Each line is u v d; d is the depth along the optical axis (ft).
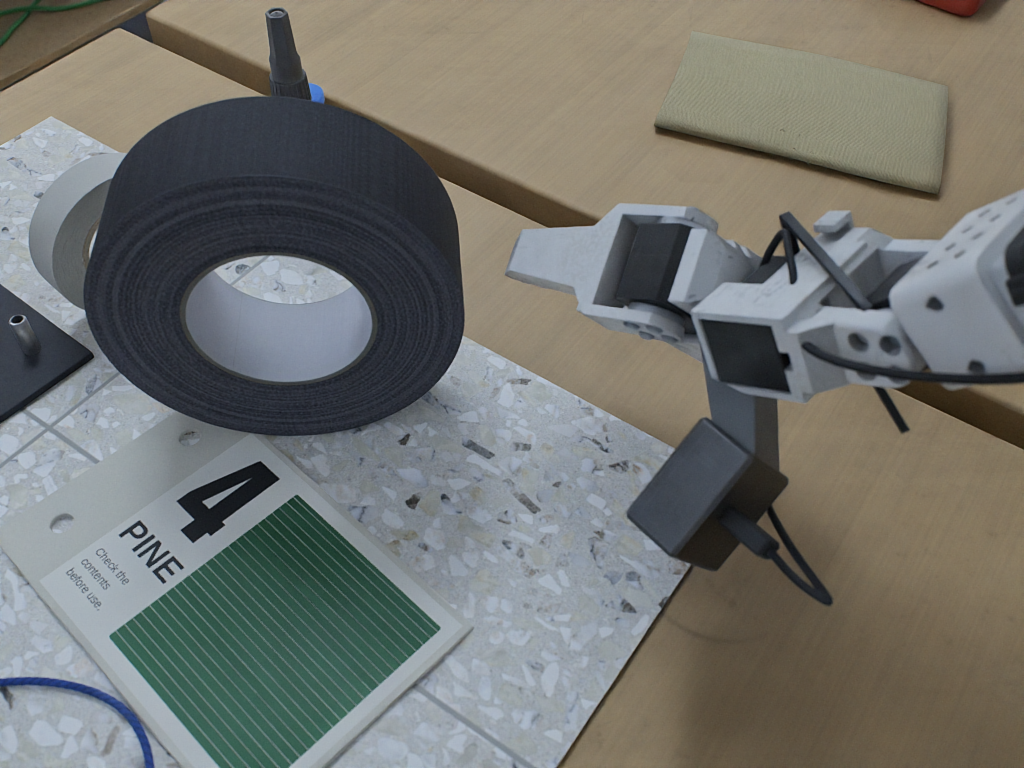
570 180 1.808
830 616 1.257
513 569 1.283
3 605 1.240
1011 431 1.513
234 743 1.125
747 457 1.025
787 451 1.422
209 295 1.327
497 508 1.343
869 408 1.475
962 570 1.302
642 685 1.195
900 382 0.947
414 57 2.059
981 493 1.381
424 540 1.309
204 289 1.317
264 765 1.110
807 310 0.991
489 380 1.488
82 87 1.973
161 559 1.275
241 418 1.375
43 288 1.598
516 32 2.126
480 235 1.709
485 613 1.243
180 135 1.139
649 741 1.152
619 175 1.819
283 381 1.327
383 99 1.961
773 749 1.148
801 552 1.316
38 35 6.294
